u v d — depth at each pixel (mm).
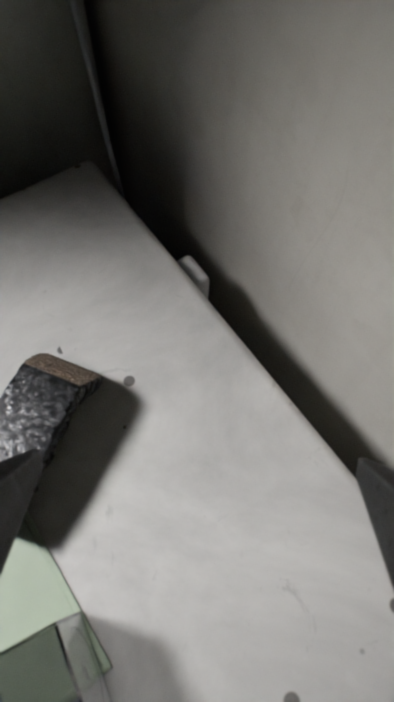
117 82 618
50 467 424
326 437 658
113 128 722
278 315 581
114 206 564
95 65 610
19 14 511
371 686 355
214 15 384
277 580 386
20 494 109
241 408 452
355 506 413
